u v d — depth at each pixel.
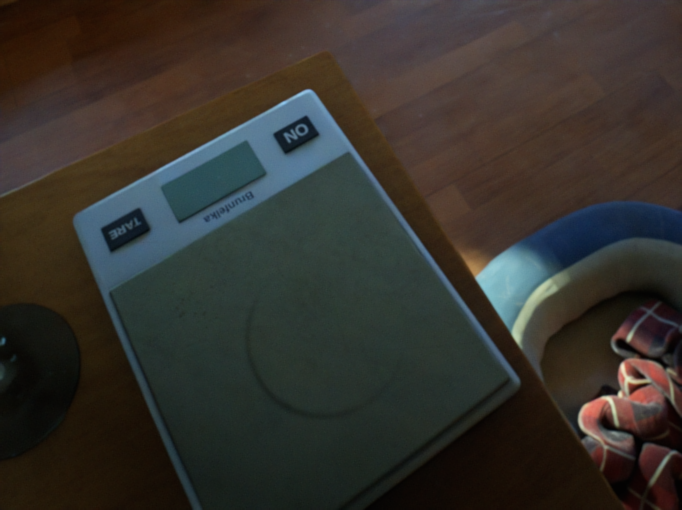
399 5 1.624
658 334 1.053
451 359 0.339
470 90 1.476
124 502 0.319
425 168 1.363
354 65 1.518
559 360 1.083
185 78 1.499
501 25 1.585
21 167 1.364
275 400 0.327
